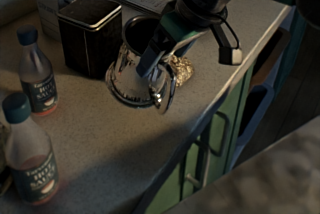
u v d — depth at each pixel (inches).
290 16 50.76
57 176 16.35
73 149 18.85
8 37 29.51
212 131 28.95
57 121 20.72
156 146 18.91
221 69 24.92
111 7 23.84
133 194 16.42
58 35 28.13
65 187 16.82
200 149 26.36
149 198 17.21
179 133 19.70
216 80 23.83
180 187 26.10
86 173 17.50
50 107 20.85
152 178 17.17
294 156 16.68
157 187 17.71
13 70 25.33
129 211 15.74
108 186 16.82
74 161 18.15
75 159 18.26
